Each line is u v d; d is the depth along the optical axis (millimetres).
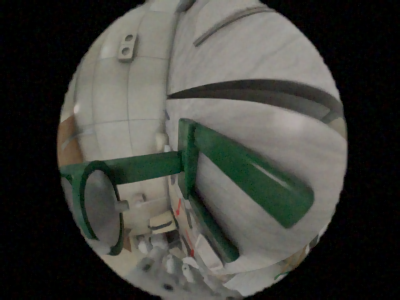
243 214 93
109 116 313
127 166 123
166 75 389
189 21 158
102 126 304
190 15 148
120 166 117
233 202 108
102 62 182
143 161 140
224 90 154
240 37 66
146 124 435
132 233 648
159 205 701
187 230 339
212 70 116
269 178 50
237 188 101
